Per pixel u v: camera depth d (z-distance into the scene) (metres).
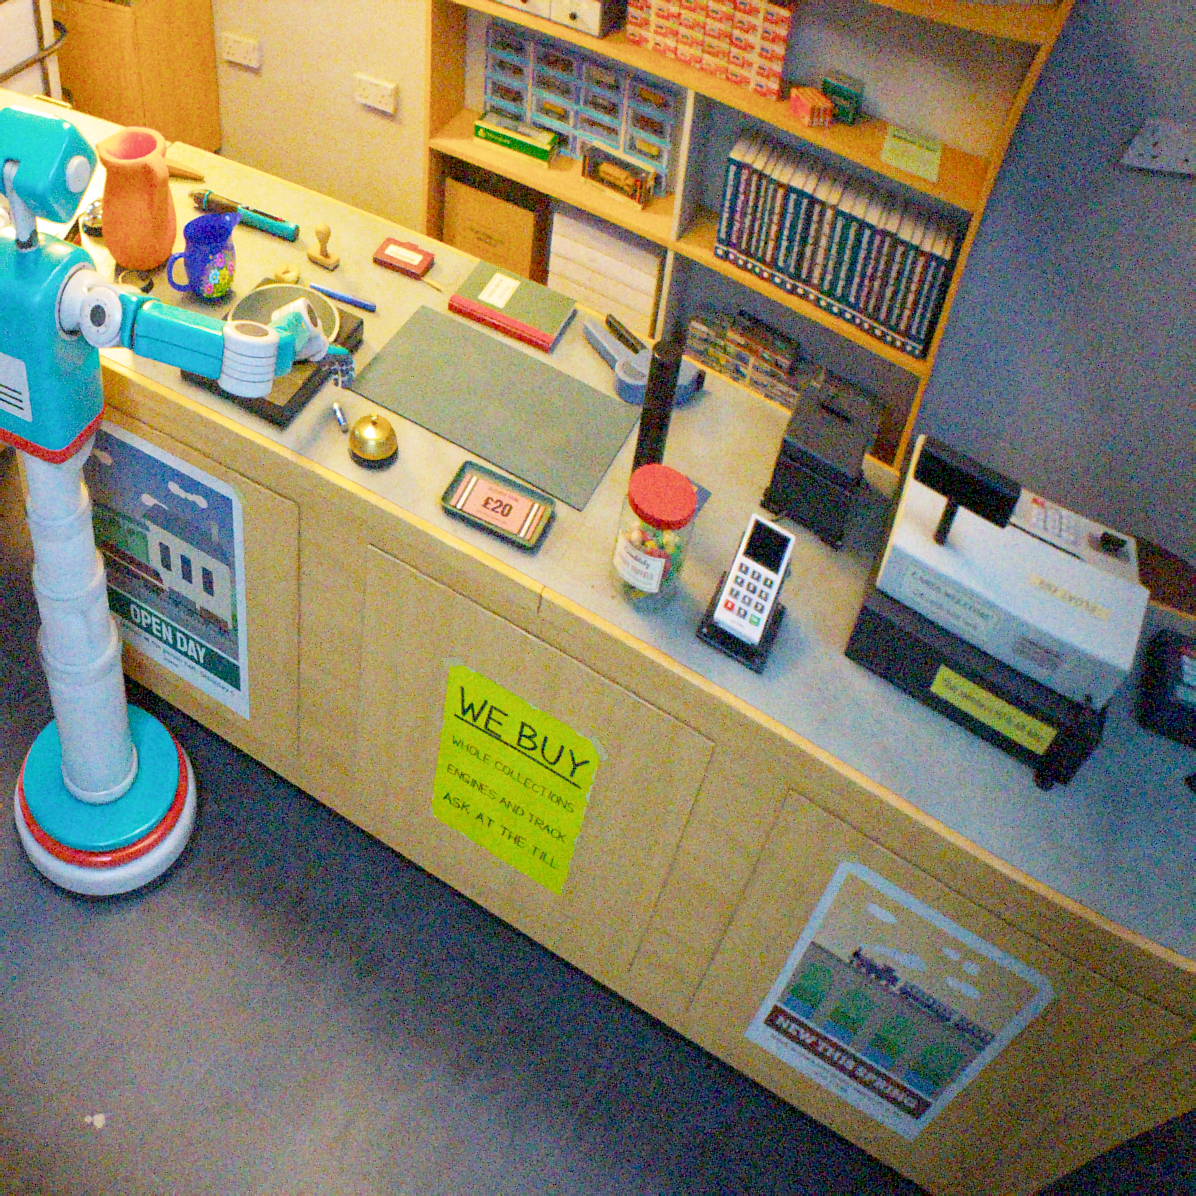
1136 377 2.487
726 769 1.769
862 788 1.533
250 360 1.736
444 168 3.590
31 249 1.859
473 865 2.370
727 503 1.881
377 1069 2.354
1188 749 1.477
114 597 2.731
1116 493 2.651
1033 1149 1.667
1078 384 2.583
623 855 2.040
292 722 2.531
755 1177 2.070
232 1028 2.448
